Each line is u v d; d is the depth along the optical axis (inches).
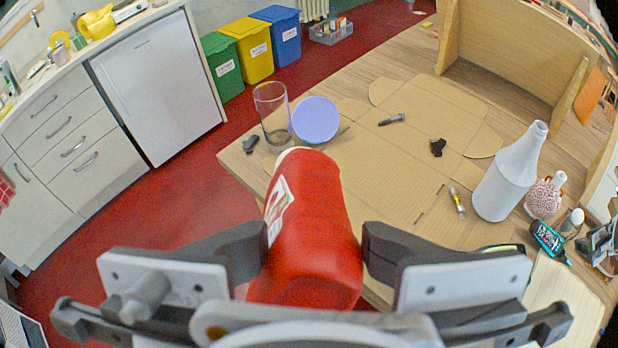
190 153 70.44
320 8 100.92
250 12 85.53
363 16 113.47
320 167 7.92
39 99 37.37
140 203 62.13
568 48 16.32
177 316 2.74
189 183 64.35
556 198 15.22
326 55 93.33
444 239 17.87
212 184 63.48
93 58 41.93
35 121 38.55
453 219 18.68
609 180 14.00
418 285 2.71
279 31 80.30
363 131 24.78
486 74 29.42
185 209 59.94
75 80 41.72
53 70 38.80
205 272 2.79
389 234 4.82
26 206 43.27
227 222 57.02
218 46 70.33
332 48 96.20
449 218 18.77
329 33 95.90
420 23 38.66
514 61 24.46
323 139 23.66
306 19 98.20
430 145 22.94
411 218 19.17
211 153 69.58
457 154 22.21
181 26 51.47
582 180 18.82
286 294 4.95
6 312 30.17
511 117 24.58
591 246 9.37
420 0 126.29
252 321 2.08
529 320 2.51
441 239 17.90
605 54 38.14
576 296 12.92
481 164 21.44
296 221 5.51
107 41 41.67
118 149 56.69
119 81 48.21
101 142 52.60
